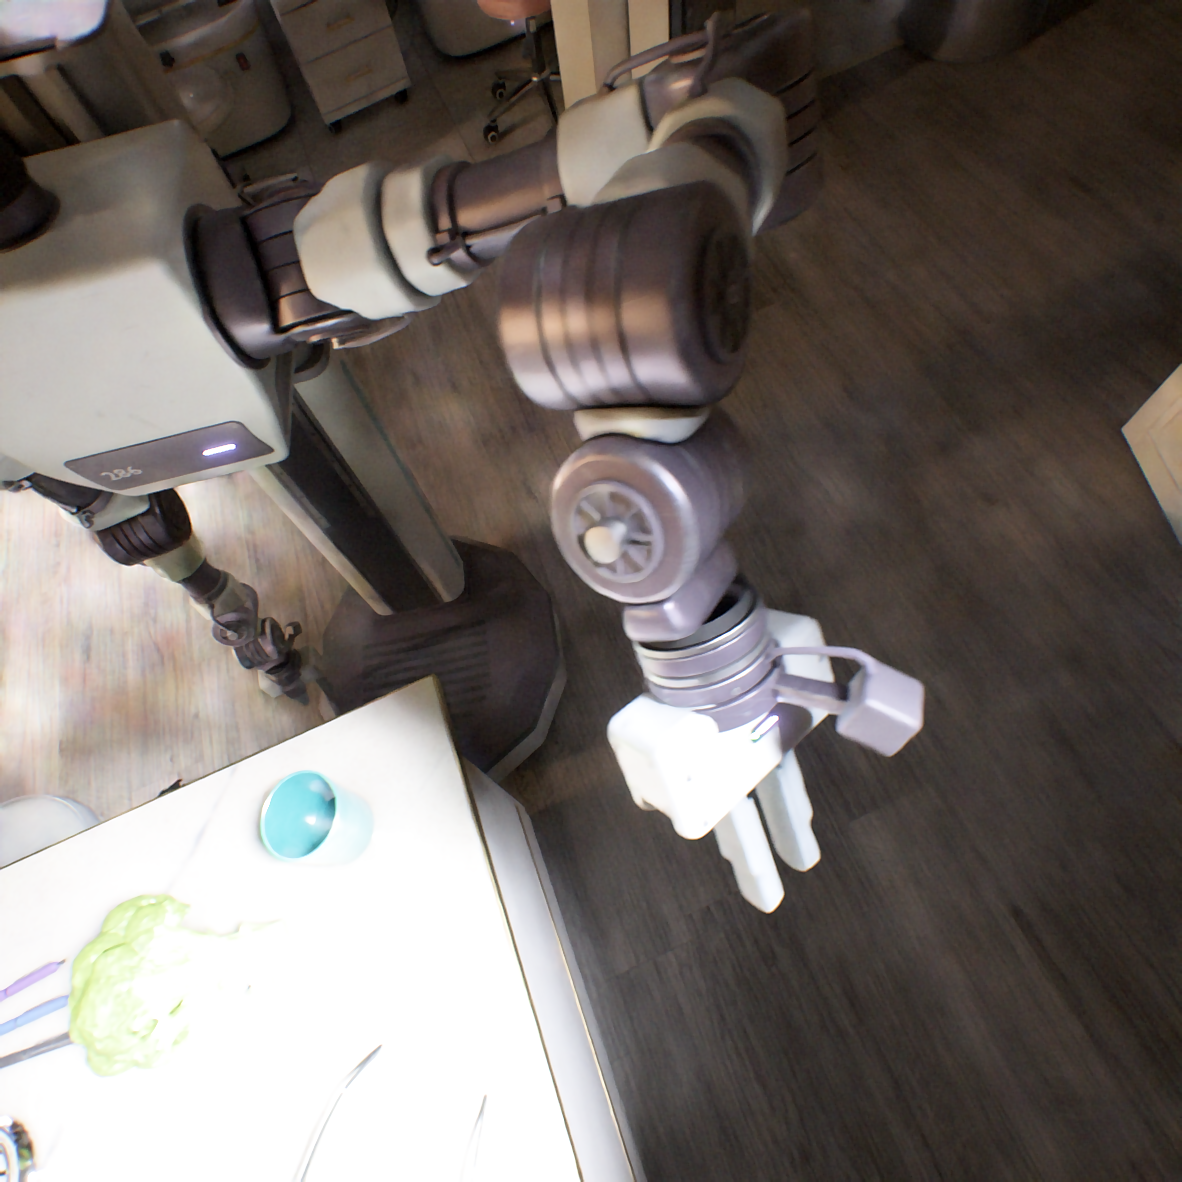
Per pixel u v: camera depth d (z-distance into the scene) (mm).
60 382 552
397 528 1145
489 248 488
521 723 1329
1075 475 1592
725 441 282
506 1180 564
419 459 1925
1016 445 1650
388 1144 588
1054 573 1498
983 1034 1168
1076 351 1740
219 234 518
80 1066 654
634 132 404
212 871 716
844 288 1957
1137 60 2175
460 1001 627
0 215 488
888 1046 1181
